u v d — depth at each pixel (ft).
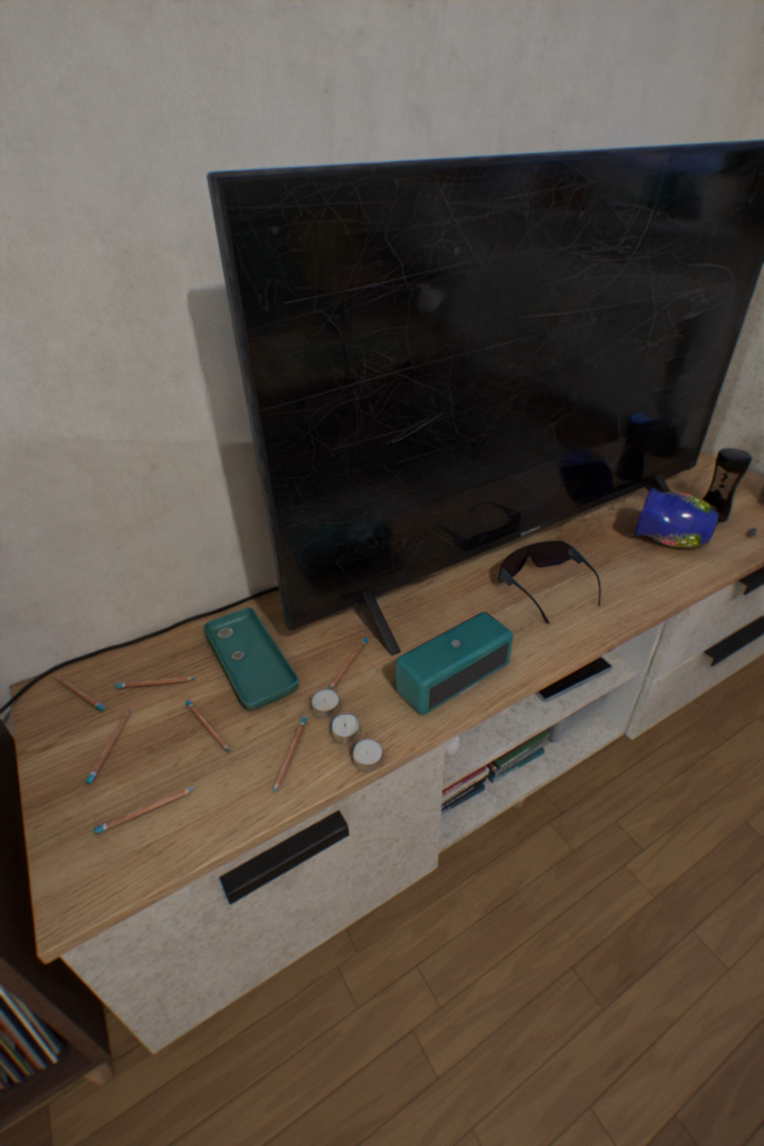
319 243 1.976
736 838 3.764
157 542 2.851
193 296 2.372
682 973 3.175
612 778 4.134
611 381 3.143
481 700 2.664
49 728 2.604
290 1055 2.939
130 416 2.483
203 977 2.567
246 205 1.803
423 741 2.494
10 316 2.093
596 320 2.848
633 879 3.577
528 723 3.355
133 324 2.311
